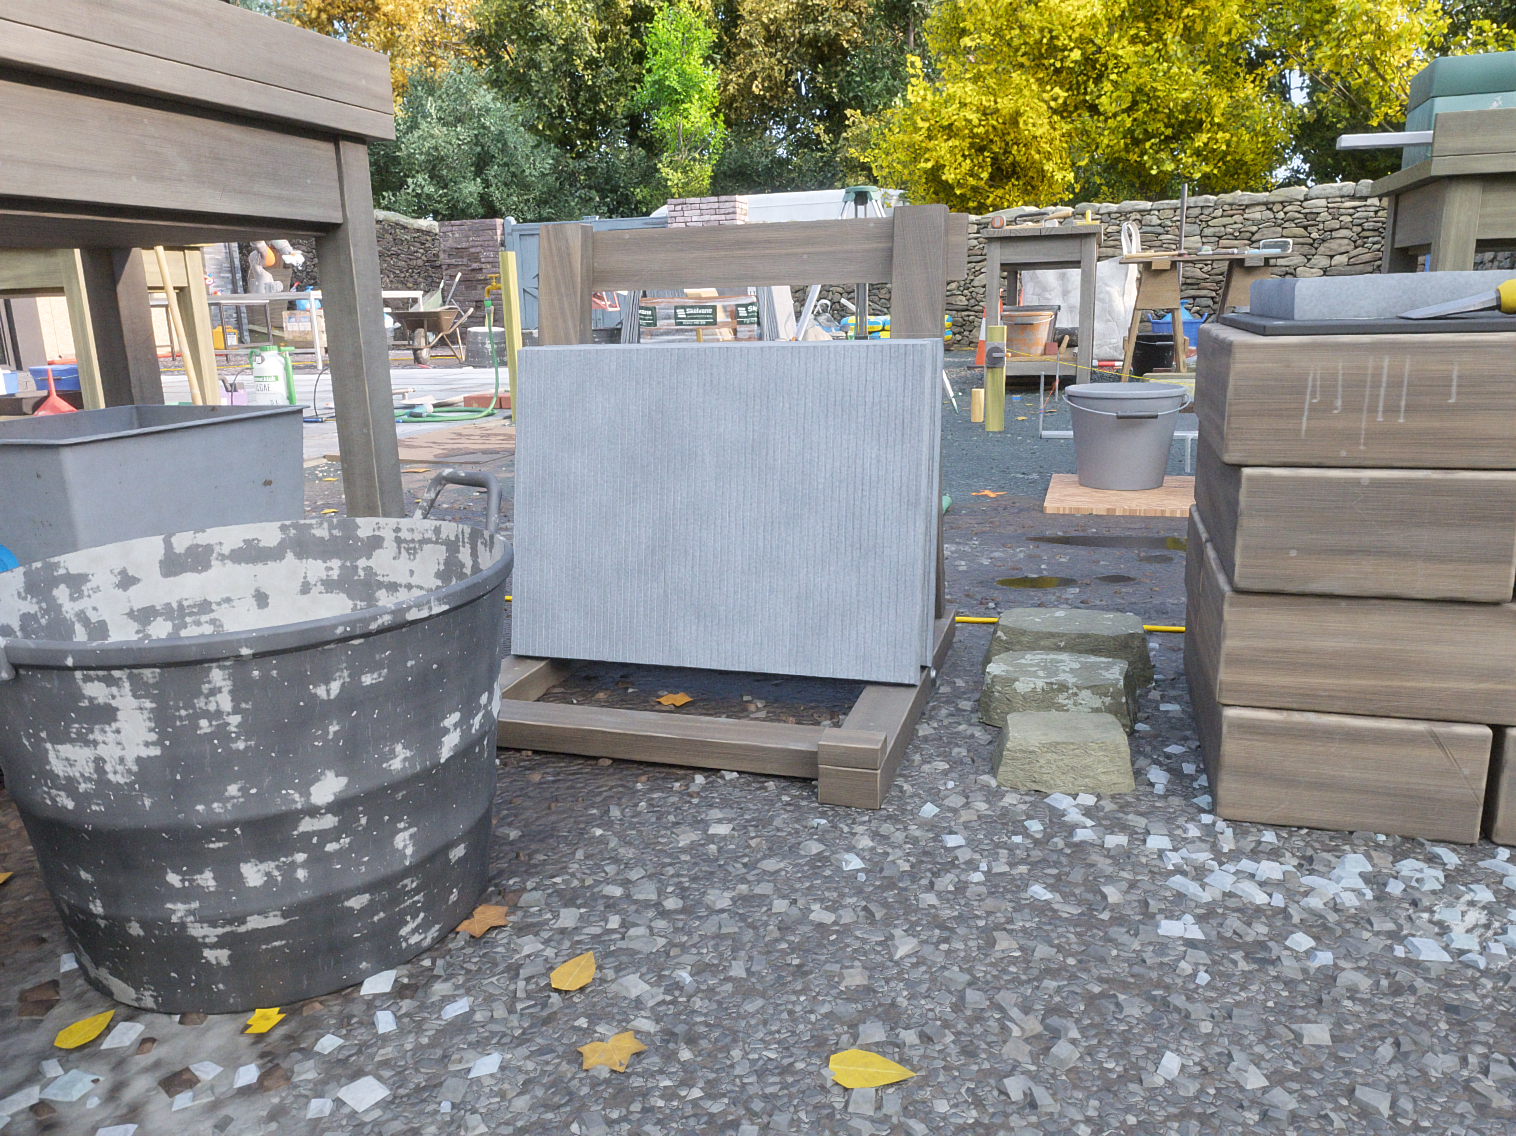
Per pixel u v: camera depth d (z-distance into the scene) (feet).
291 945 2.879
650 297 33.799
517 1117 2.518
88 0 4.150
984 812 3.934
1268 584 3.585
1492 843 3.614
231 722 2.626
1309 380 3.444
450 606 2.906
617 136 105.866
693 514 4.994
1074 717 4.280
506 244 53.187
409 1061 2.717
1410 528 3.425
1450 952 3.035
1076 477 10.601
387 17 138.780
